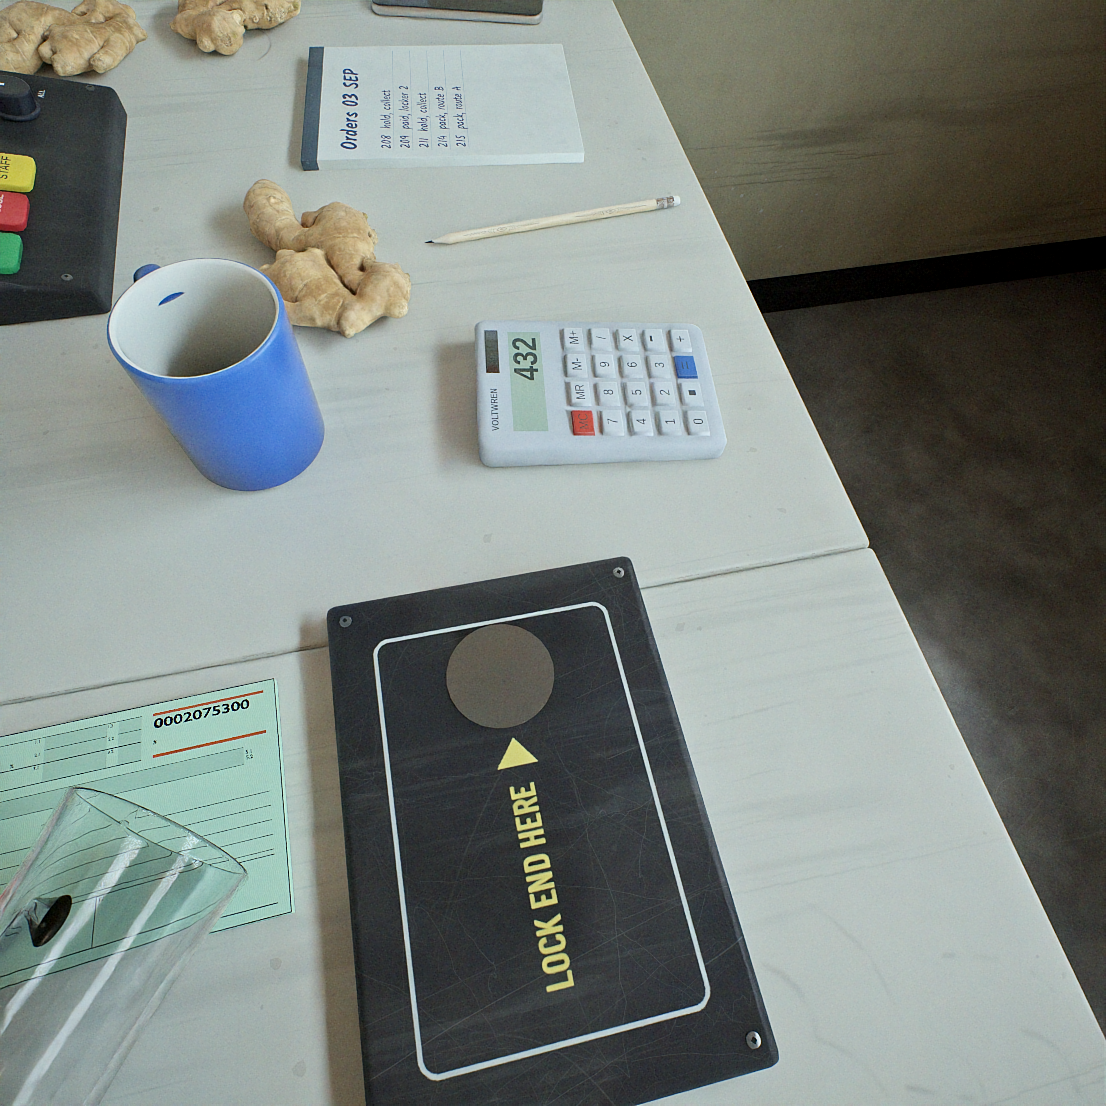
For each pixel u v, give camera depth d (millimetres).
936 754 352
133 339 349
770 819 335
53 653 357
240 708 342
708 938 298
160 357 372
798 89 1279
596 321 476
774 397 452
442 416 435
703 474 423
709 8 1130
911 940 314
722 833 331
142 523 392
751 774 344
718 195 1440
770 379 459
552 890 304
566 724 337
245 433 357
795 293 1731
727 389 454
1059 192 1629
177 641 362
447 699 340
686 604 384
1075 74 1372
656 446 413
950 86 1338
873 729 356
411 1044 277
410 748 329
